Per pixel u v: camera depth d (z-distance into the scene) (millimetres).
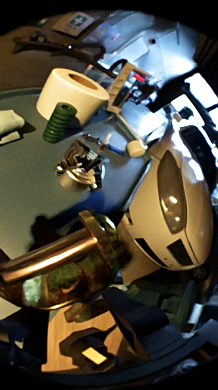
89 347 162
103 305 97
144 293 897
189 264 956
